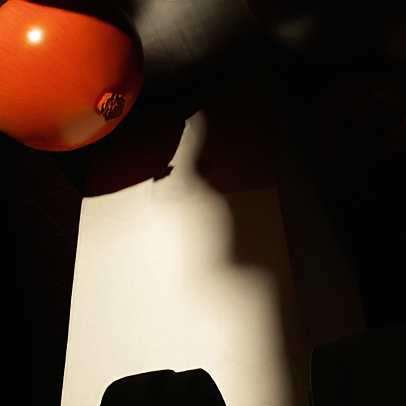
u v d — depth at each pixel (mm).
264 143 299
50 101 245
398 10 314
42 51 234
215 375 255
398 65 346
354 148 339
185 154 318
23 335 2169
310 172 353
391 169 378
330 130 331
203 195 300
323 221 336
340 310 312
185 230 295
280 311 256
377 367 60
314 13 234
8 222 1661
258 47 324
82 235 303
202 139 319
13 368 2364
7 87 239
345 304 330
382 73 328
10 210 1623
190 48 317
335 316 298
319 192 367
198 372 68
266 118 306
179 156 319
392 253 505
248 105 316
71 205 1651
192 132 323
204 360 260
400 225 383
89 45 242
